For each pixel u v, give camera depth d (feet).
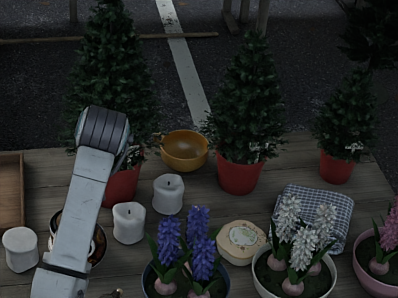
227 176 5.242
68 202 3.013
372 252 4.663
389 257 4.381
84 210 3.024
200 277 4.031
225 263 4.805
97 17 4.190
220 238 4.829
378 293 4.497
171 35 11.948
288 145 5.922
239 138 4.865
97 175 3.057
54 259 2.952
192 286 4.127
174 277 4.364
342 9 13.480
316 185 5.535
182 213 5.169
